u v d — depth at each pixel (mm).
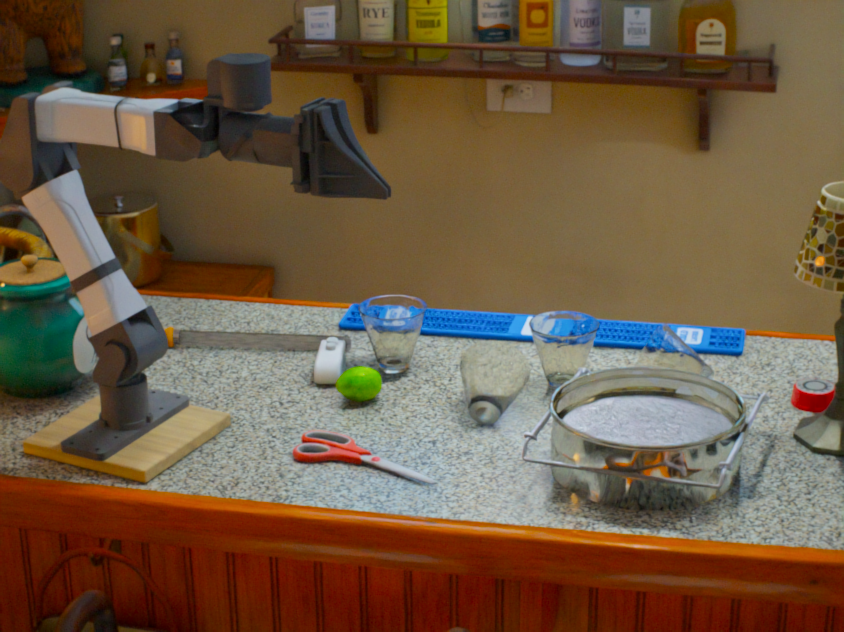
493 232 3640
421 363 2534
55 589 2447
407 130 3606
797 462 2210
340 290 3760
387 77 3577
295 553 2107
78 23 3554
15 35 3493
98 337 2230
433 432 2316
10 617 2482
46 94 2174
